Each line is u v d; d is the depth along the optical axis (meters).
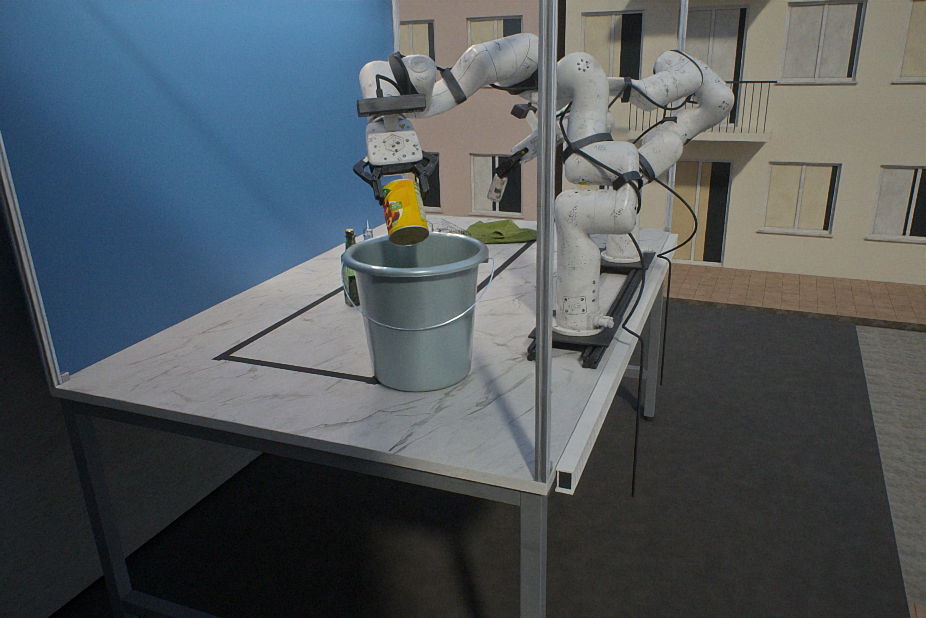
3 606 1.790
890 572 1.998
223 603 1.959
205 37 1.810
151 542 2.215
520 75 1.528
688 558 2.076
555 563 2.072
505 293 1.973
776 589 1.949
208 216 1.887
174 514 2.293
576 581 2.000
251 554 2.148
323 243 2.421
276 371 1.529
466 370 1.451
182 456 2.295
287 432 1.281
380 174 1.345
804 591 1.939
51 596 1.913
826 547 2.104
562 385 1.427
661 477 2.468
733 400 2.982
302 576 2.051
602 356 1.548
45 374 1.483
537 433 1.084
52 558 1.902
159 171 1.714
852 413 2.850
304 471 2.567
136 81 1.623
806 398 2.980
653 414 2.826
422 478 1.211
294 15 2.142
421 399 1.387
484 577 2.026
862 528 2.180
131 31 1.596
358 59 2.508
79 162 1.507
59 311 1.500
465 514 2.303
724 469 2.503
